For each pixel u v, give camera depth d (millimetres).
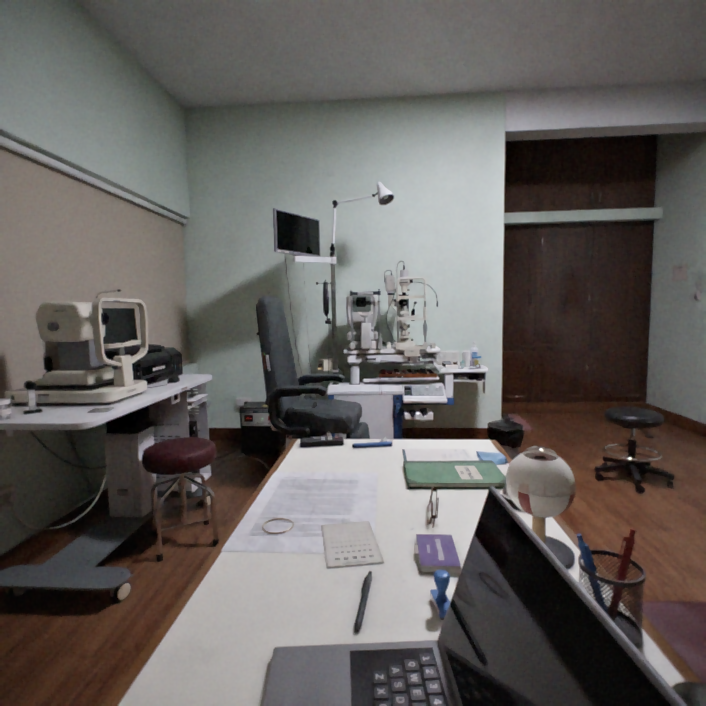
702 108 3654
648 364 4908
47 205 2427
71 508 2488
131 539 2385
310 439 1522
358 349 3599
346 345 4060
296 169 3943
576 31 2959
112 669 1511
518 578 450
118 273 3067
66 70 2489
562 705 342
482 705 446
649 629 628
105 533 2237
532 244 4887
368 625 645
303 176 3944
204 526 2515
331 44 3052
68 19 2509
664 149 4586
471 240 3890
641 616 654
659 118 3685
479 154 3817
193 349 4171
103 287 2902
